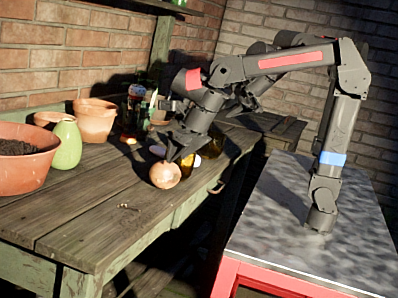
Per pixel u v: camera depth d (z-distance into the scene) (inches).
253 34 98.70
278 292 67.52
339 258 32.70
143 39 68.38
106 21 57.09
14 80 45.07
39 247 27.49
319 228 36.11
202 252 88.43
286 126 84.58
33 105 49.37
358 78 31.33
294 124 91.91
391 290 29.60
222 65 33.87
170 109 37.21
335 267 31.22
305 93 98.10
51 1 46.59
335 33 92.48
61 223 30.21
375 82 92.36
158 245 66.67
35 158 31.95
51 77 50.44
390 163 95.99
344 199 46.09
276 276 30.28
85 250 27.47
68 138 38.13
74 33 51.69
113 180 39.42
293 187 46.69
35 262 29.85
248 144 61.90
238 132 68.00
